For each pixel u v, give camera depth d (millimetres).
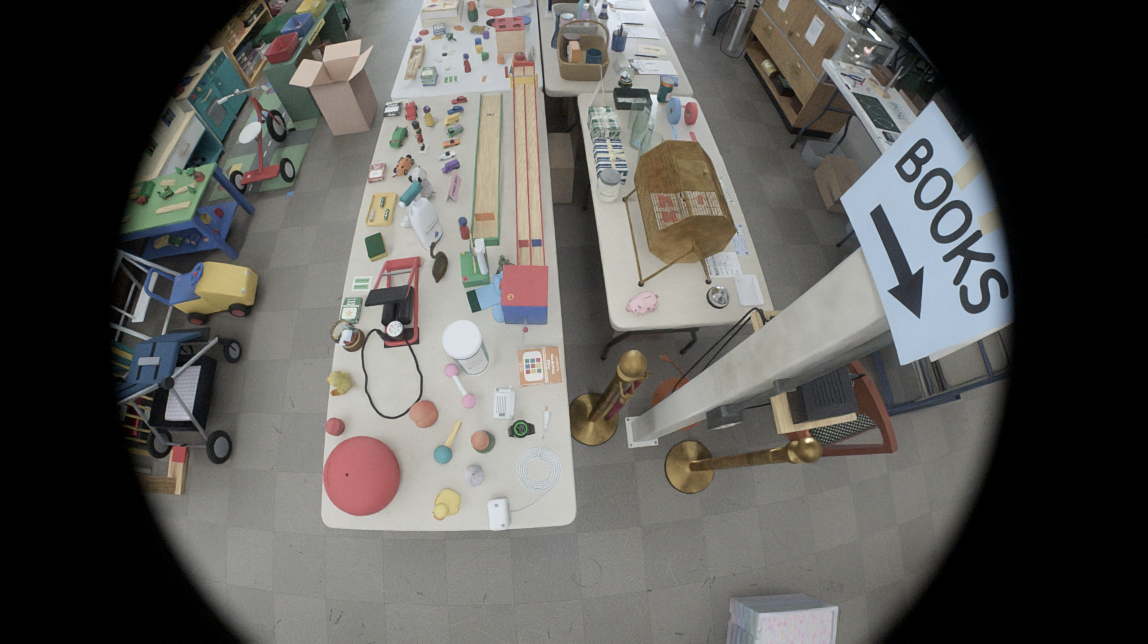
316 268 2102
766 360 681
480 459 1057
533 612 1492
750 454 1176
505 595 1517
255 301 2003
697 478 1710
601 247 1347
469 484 997
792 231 2357
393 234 1334
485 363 1114
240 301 1875
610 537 1635
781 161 2621
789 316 604
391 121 1575
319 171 2402
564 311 2057
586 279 2137
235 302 1871
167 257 2102
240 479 1616
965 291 285
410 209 1110
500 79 1710
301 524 1567
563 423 1107
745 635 1354
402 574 1523
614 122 1481
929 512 1663
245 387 1803
